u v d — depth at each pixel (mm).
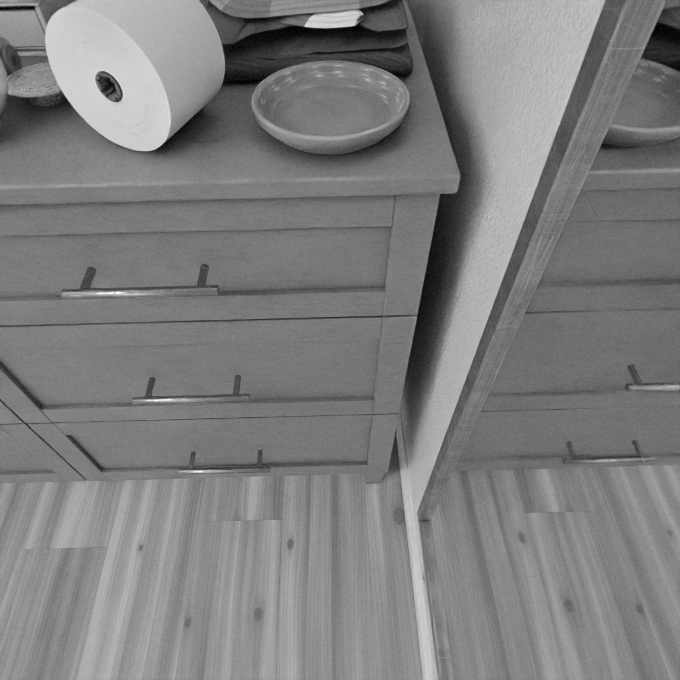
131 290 529
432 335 806
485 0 501
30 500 1151
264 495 1152
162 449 946
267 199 488
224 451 959
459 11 597
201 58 453
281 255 558
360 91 541
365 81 541
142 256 554
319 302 611
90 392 778
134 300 600
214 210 497
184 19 435
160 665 951
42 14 587
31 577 1050
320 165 470
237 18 573
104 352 695
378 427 878
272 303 610
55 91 524
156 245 542
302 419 848
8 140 504
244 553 1074
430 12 758
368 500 1142
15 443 912
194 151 487
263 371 743
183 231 528
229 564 1061
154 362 718
